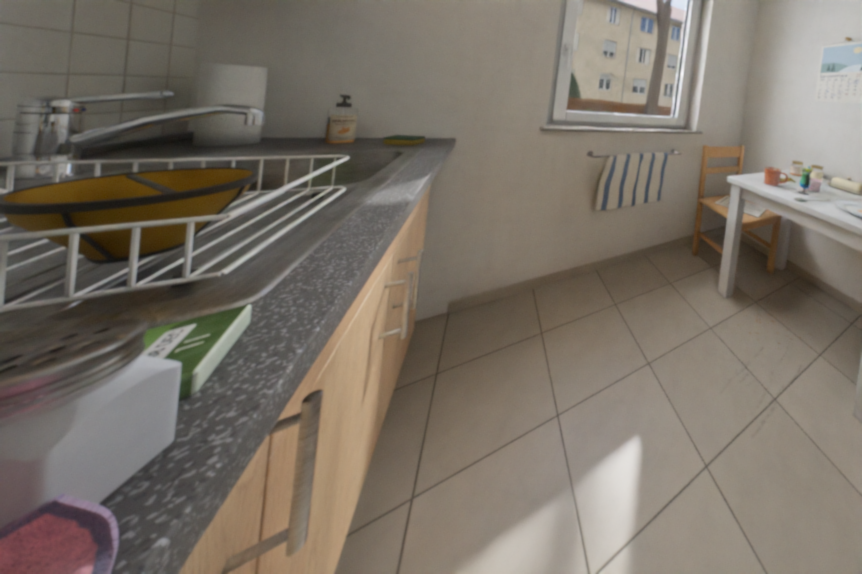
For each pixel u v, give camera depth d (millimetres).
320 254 331
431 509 615
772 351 1111
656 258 1693
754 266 1711
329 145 817
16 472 114
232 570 221
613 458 733
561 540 590
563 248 1413
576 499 652
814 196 1225
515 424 786
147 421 146
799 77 1798
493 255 1228
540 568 553
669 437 791
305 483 239
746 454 769
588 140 1439
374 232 388
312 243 345
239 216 397
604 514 633
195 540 141
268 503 266
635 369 981
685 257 1736
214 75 693
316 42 879
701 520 638
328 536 418
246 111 556
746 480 715
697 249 1767
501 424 783
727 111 2051
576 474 695
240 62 800
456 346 1002
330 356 356
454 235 1138
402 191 537
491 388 874
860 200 1233
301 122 876
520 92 1233
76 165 468
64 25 524
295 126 870
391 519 596
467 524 599
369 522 589
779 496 691
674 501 664
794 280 1606
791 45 1870
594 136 1456
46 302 224
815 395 952
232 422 169
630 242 1650
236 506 225
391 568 537
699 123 1894
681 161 1829
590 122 1557
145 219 267
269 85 833
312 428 239
